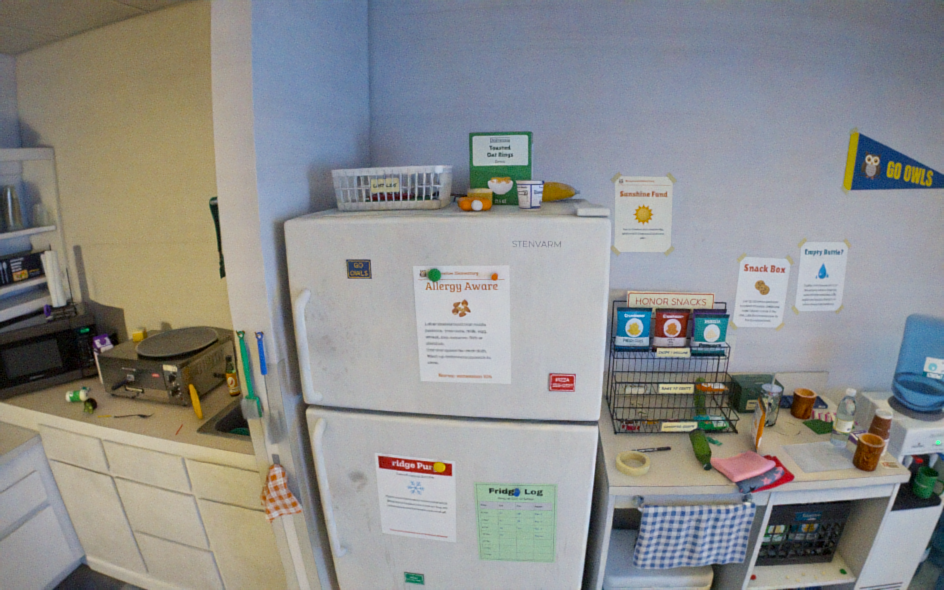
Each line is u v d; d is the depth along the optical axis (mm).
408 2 1661
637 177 1706
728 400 1790
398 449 1211
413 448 1204
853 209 1606
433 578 1311
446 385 1148
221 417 1680
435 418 1189
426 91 1735
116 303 2168
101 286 2160
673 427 1563
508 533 1231
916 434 1334
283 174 1186
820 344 1747
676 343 1735
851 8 1428
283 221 1199
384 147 1805
